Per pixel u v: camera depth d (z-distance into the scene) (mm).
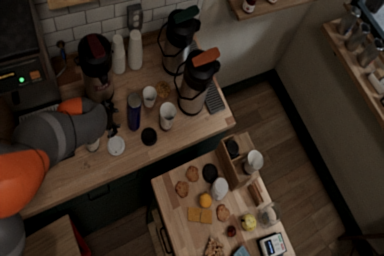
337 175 2591
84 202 1543
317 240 2518
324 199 2697
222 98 1757
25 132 726
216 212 1460
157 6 1610
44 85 1355
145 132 1546
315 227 2564
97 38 1322
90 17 1447
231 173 1473
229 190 1529
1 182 582
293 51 2728
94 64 1304
